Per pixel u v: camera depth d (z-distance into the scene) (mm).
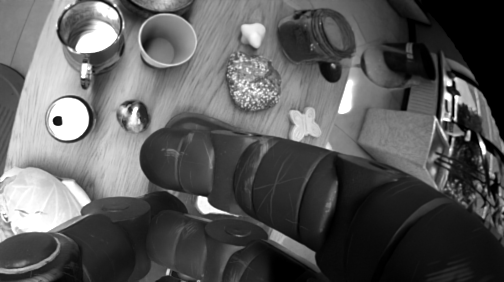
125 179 473
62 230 80
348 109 1290
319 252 50
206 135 73
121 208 96
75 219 90
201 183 75
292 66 391
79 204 416
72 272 64
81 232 79
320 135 463
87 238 78
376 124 1211
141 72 386
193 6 331
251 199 62
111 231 85
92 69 360
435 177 954
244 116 437
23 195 358
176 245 92
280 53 378
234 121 441
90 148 439
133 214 92
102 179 468
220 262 82
